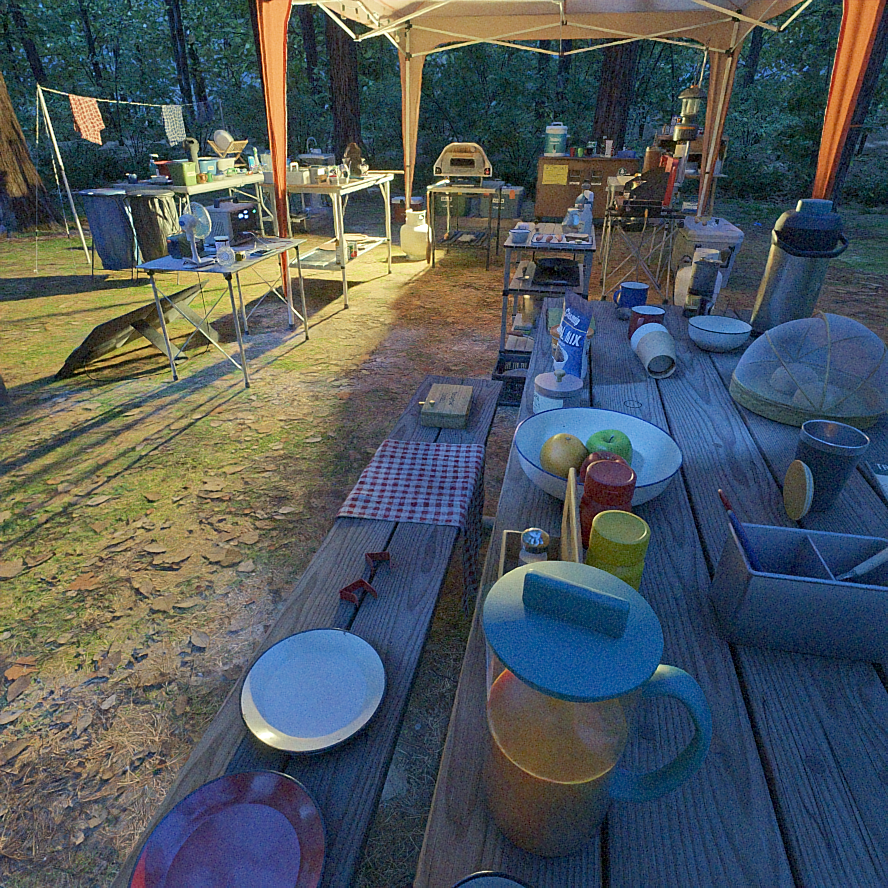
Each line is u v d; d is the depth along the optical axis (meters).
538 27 5.296
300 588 1.142
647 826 0.471
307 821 0.745
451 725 0.549
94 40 33.887
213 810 0.764
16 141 6.709
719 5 4.927
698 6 4.956
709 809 0.483
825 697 0.578
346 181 4.047
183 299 3.718
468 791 0.495
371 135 11.196
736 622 0.620
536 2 5.048
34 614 1.655
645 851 0.455
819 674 0.602
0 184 6.690
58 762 1.278
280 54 3.141
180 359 3.373
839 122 2.770
